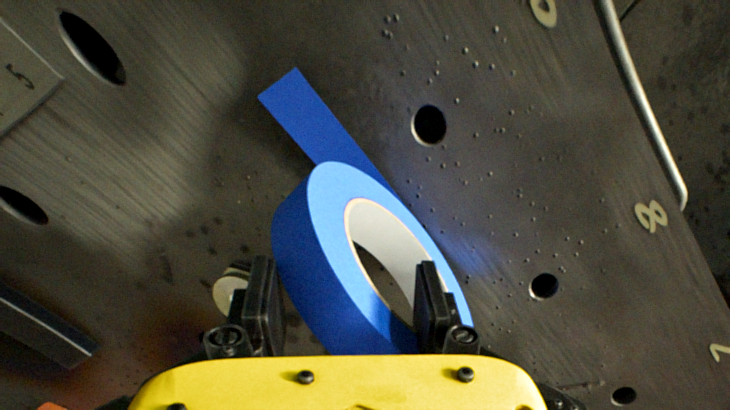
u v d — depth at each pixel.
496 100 0.207
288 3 0.194
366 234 0.225
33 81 0.225
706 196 1.048
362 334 0.167
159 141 0.232
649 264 0.251
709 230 1.096
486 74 0.201
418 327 0.182
